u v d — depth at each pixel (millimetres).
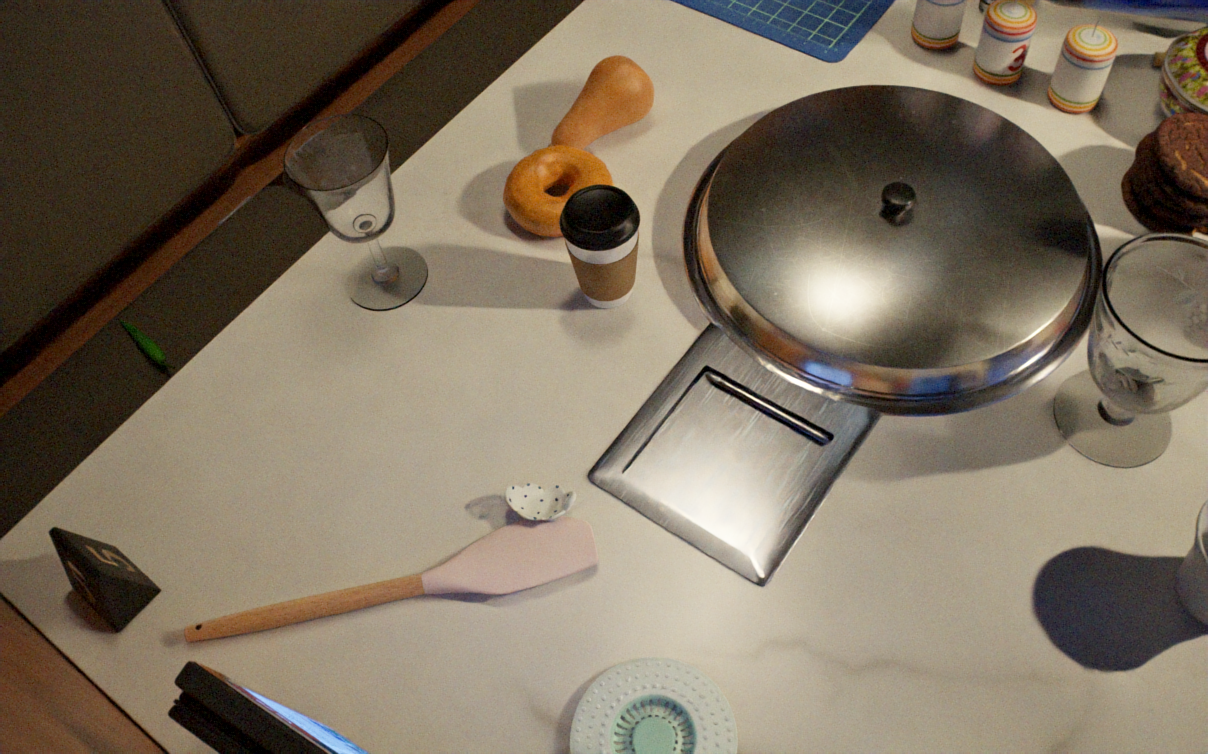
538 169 991
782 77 1090
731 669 751
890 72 1085
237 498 854
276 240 1388
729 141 1043
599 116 1021
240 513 846
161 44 1278
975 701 726
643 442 855
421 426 881
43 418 1251
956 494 815
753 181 961
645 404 876
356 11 1497
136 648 786
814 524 809
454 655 769
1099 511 799
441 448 868
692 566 797
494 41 1586
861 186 948
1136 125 1023
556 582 796
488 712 744
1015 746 707
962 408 854
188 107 1342
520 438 869
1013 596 767
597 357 909
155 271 1393
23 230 1227
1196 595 727
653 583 791
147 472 873
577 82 1105
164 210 1377
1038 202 926
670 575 794
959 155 963
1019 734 712
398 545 821
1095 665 734
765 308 881
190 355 1296
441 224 1006
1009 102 1051
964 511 807
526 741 731
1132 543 783
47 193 1234
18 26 1133
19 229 1222
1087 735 708
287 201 1427
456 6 1665
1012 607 762
